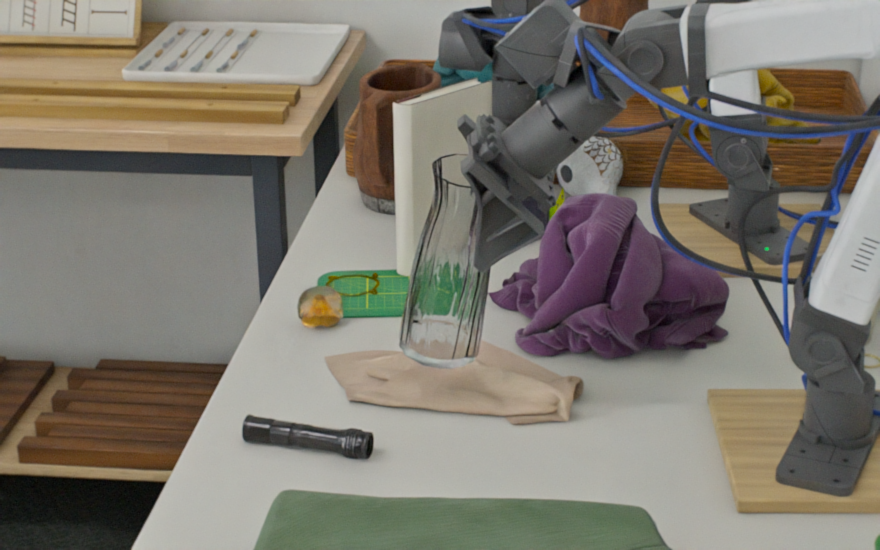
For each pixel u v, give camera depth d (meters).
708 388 1.643
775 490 1.429
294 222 2.933
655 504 1.436
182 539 1.387
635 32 1.365
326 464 1.504
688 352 1.720
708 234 1.992
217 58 2.575
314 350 1.729
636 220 1.753
